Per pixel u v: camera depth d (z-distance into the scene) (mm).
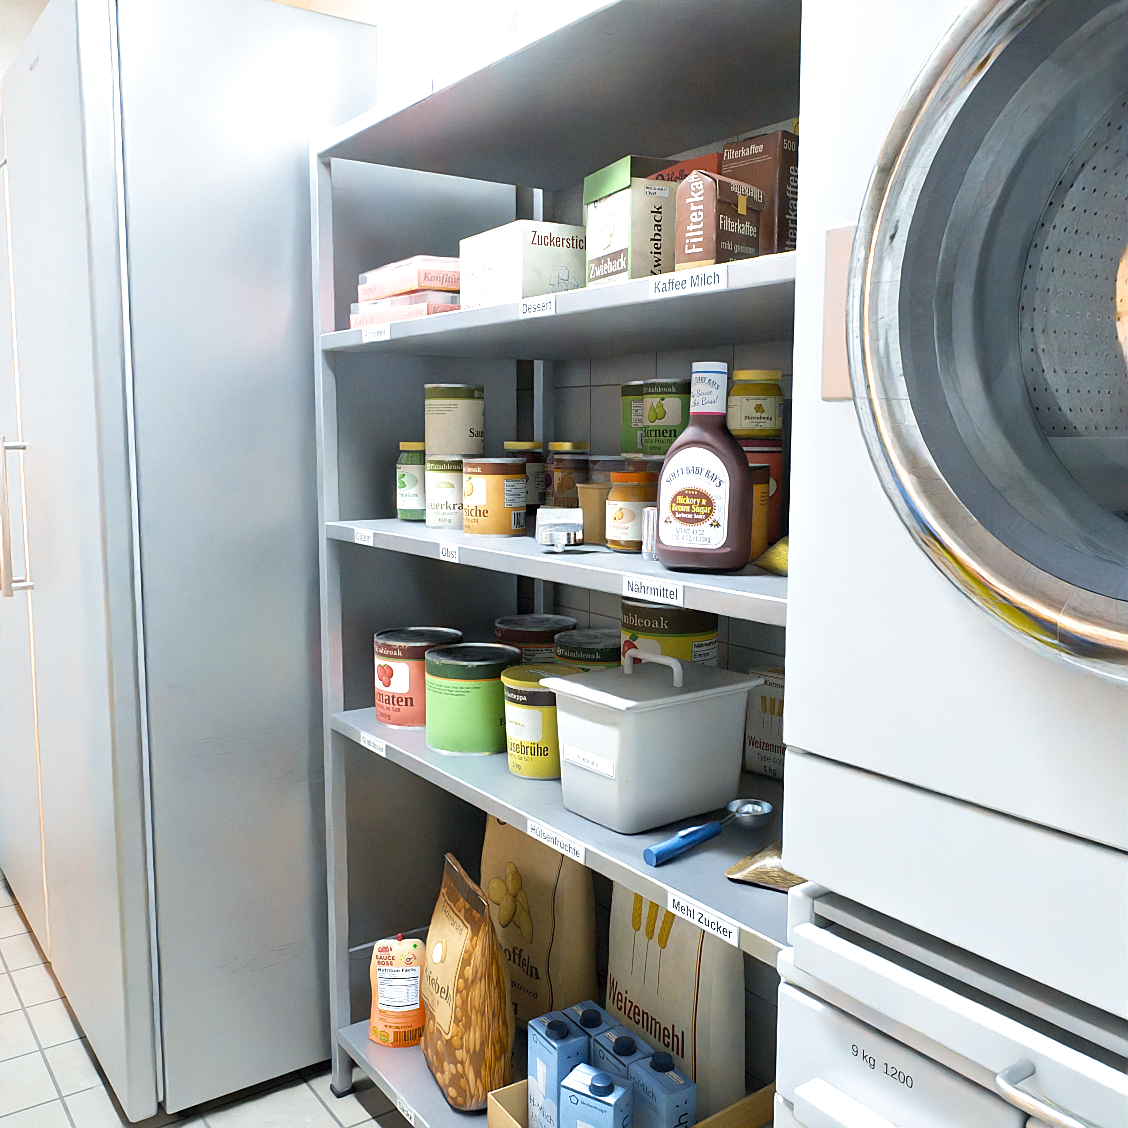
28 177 2123
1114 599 597
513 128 1724
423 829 2237
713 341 1729
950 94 653
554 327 1501
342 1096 2099
